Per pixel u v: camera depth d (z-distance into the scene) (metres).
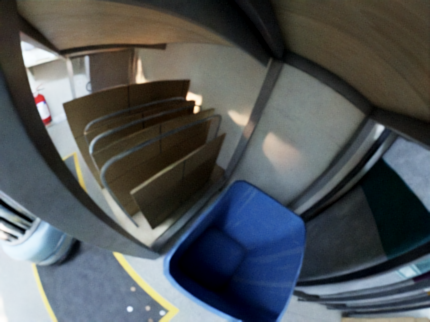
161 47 0.514
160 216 0.407
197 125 0.489
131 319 0.165
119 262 0.353
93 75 0.641
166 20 0.124
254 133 0.595
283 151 0.544
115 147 0.237
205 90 0.635
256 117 0.490
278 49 0.247
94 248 0.339
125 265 0.356
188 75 0.643
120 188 0.307
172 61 0.650
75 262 0.231
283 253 0.287
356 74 0.137
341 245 0.215
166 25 0.151
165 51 0.635
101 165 0.220
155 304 0.263
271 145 0.569
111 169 0.252
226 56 0.476
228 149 0.733
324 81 0.273
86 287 0.178
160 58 0.687
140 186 0.241
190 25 0.149
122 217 0.404
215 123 0.702
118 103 0.346
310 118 0.406
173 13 0.069
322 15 0.061
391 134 0.168
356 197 0.266
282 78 0.400
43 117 0.544
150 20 0.117
